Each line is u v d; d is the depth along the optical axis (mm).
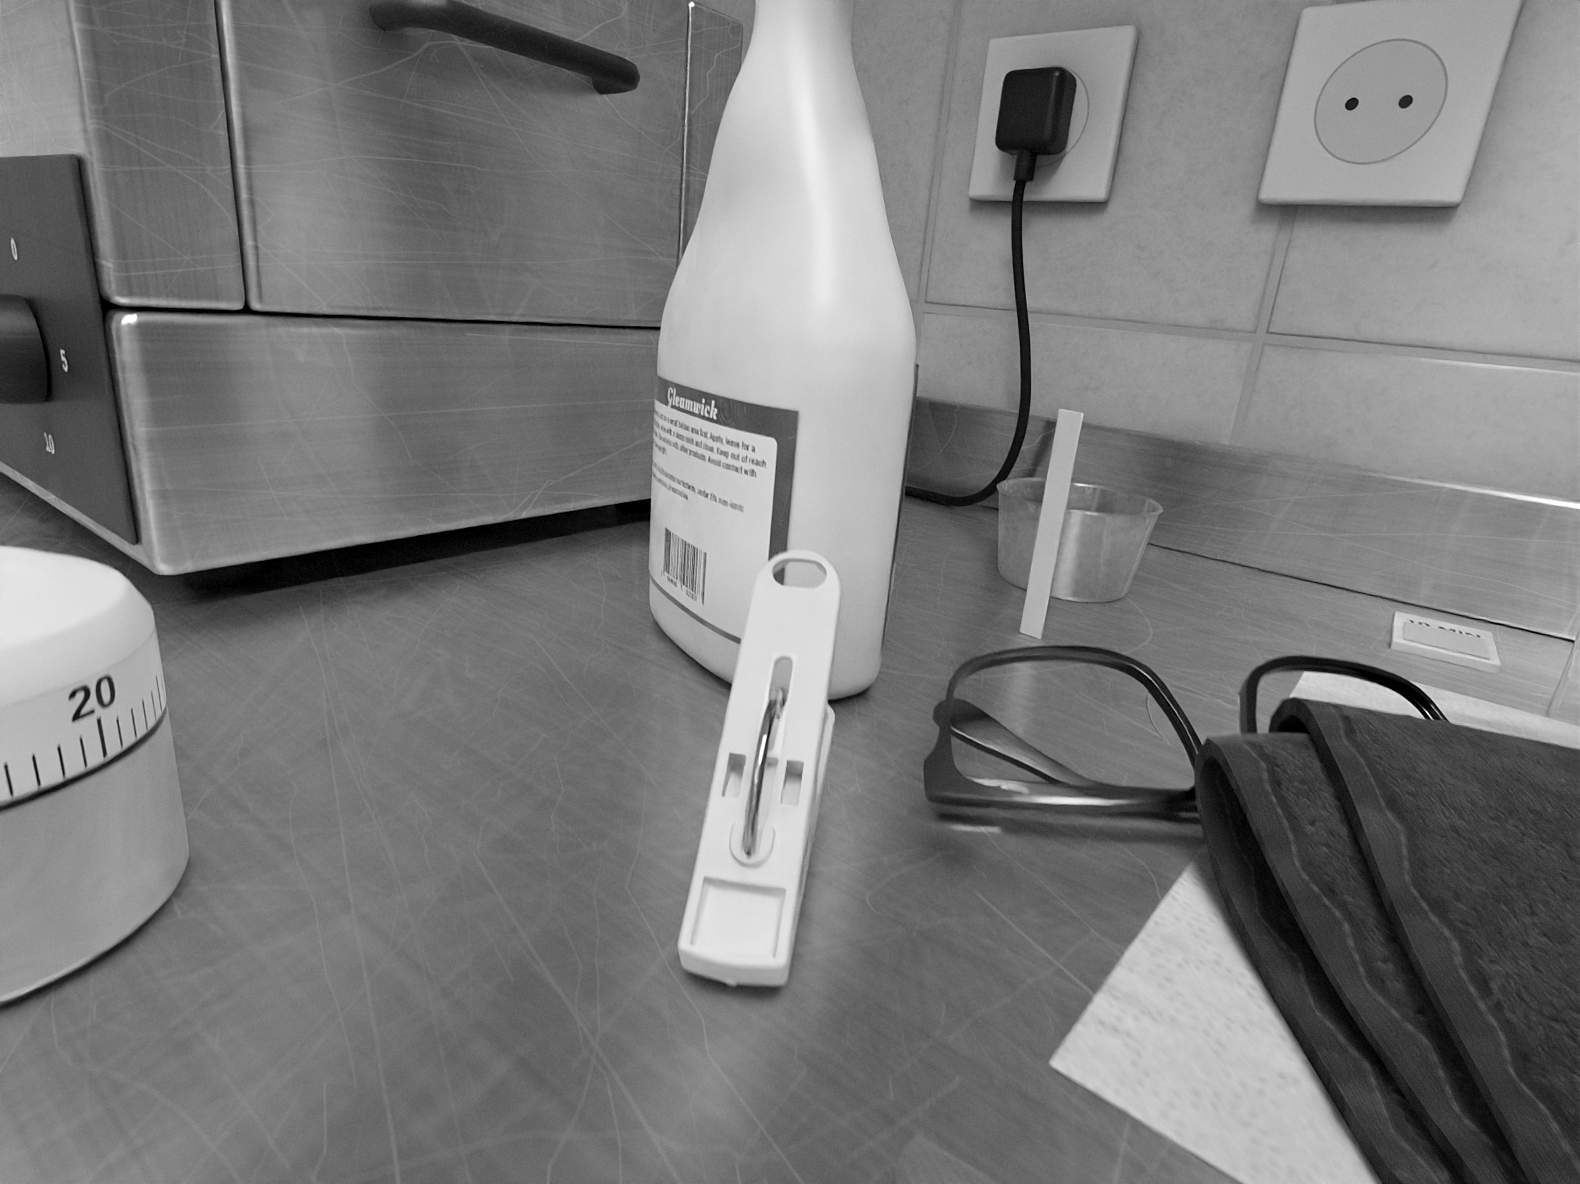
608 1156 123
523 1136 125
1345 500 433
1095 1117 136
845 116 236
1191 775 243
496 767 216
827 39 236
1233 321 461
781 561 190
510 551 381
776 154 233
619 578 360
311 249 288
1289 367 450
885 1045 145
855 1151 127
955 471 559
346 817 191
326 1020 140
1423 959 144
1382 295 421
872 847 198
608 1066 137
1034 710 274
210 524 286
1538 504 388
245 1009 141
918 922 175
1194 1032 153
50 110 252
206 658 258
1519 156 382
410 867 177
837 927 172
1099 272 498
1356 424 437
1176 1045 150
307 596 311
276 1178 116
